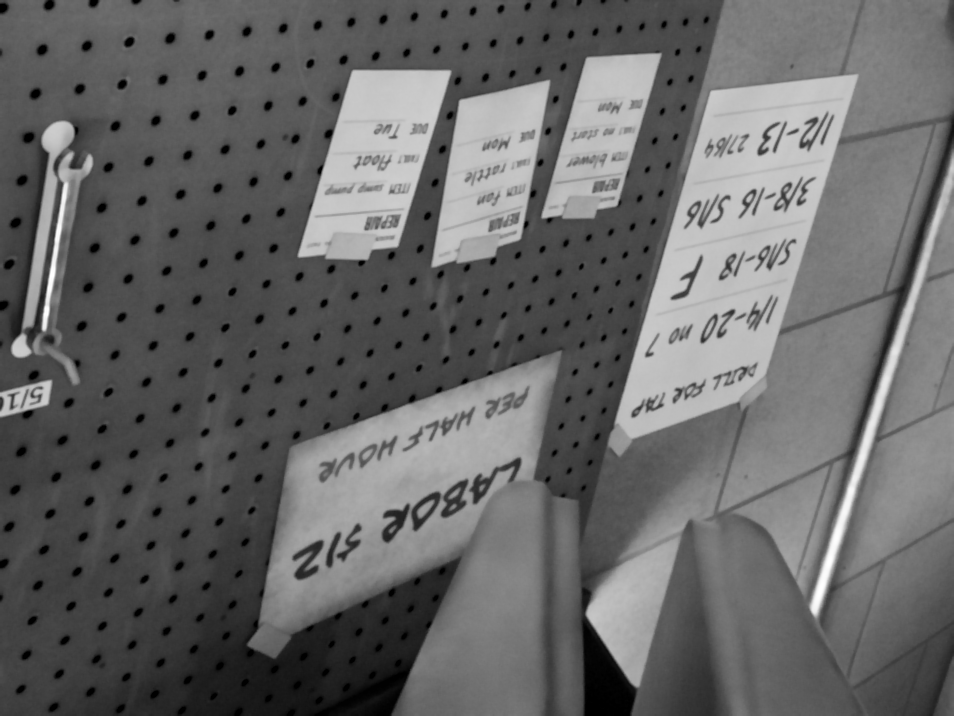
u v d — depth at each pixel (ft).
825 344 5.496
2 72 2.791
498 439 4.214
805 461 5.694
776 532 5.722
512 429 4.244
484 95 3.710
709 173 4.604
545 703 0.170
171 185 3.145
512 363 4.148
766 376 5.272
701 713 0.184
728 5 4.393
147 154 3.077
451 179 3.728
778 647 0.186
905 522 6.543
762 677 0.180
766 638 0.187
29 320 3.010
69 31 2.860
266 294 3.431
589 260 4.237
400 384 3.854
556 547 0.200
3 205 2.885
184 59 3.063
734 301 4.951
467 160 3.746
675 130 4.316
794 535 5.836
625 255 4.349
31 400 3.077
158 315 3.235
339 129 3.415
